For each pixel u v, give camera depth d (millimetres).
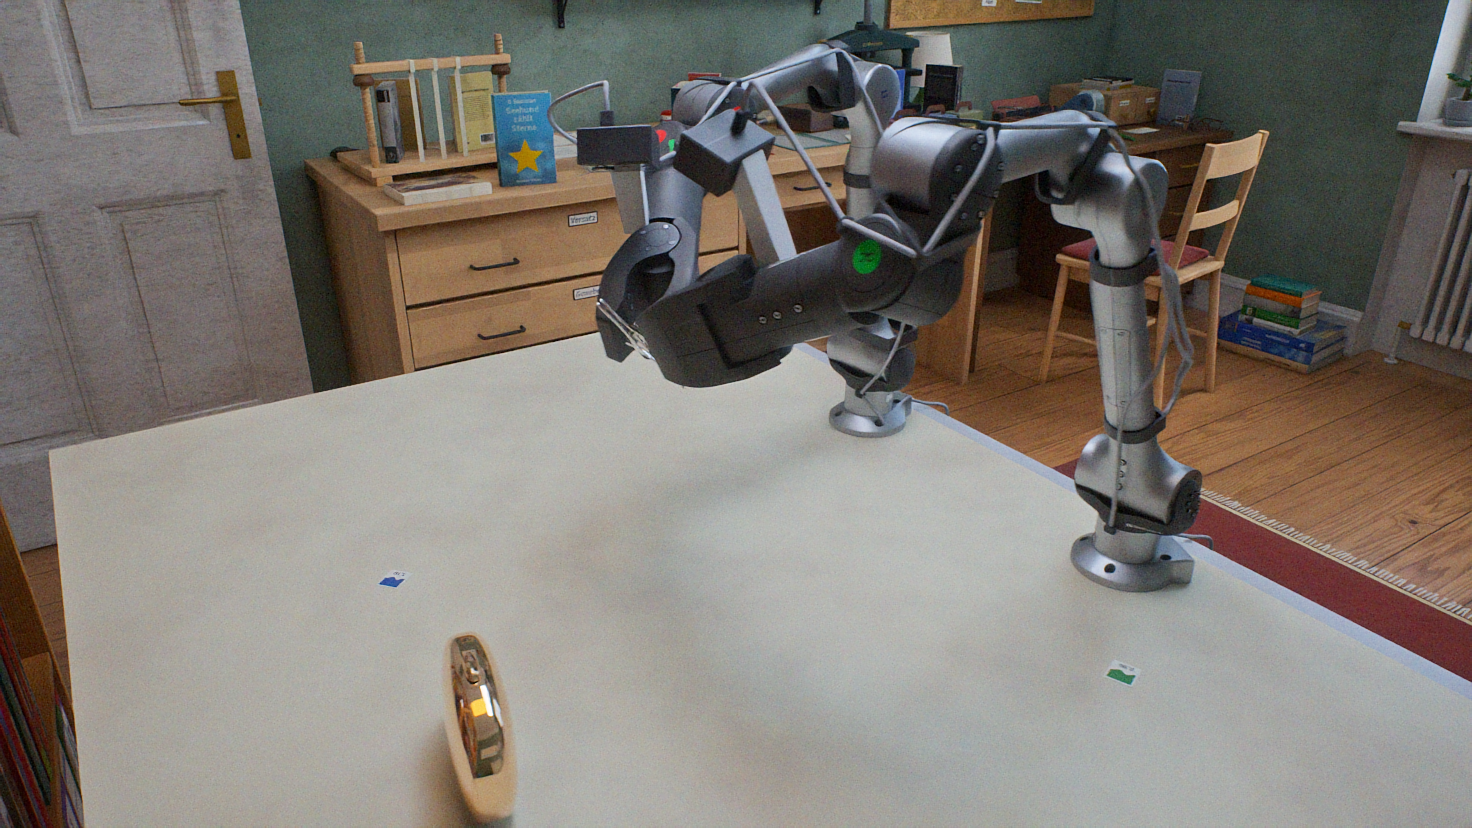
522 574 1098
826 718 897
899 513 1211
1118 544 1072
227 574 1100
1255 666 958
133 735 880
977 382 3622
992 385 3598
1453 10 3351
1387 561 2591
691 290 794
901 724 890
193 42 2439
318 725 890
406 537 1166
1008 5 4006
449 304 2473
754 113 1076
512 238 2500
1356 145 3658
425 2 2864
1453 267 3510
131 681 943
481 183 2432
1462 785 825
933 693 926
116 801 813
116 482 1284
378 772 840
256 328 2747
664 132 1048
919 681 940
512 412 1468
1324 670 953
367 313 2669
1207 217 3123
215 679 945
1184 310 4301
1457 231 3466
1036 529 1178
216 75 2488
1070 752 859
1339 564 2566
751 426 1425
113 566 1114
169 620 1027
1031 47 4171
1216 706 909
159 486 1275
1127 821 792
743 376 807
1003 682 939
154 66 2420
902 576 1093
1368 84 3578
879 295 686
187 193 2546
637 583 1083
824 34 3612
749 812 801
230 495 1254
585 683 939
